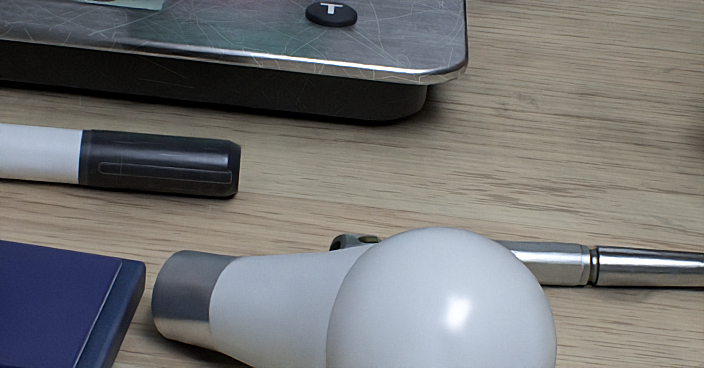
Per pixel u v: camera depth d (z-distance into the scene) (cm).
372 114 69.7
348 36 69.6
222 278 54.3
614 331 59.7
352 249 52.8
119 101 70.1
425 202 65.8
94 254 58.2
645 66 78.0
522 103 73.6
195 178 63.2
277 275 53.2
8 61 69.1
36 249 57.5
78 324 54.2
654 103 74.9
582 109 73.7
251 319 53.2
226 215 63.5
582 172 69.0
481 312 49.5
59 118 68.4
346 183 66.4
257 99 69.5
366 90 69.3
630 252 61.7
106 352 53.7
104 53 68.9
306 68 67.7
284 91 69.4
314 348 51.5
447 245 50.6
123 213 62.9
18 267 56.5
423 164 68.3
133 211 63.1
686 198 68.1
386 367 49.5
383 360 49.5
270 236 62.6
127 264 57.9
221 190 63.7
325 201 65.1
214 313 54.1
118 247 60.9
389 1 72.9
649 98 75.3
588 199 67.3
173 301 55.0
